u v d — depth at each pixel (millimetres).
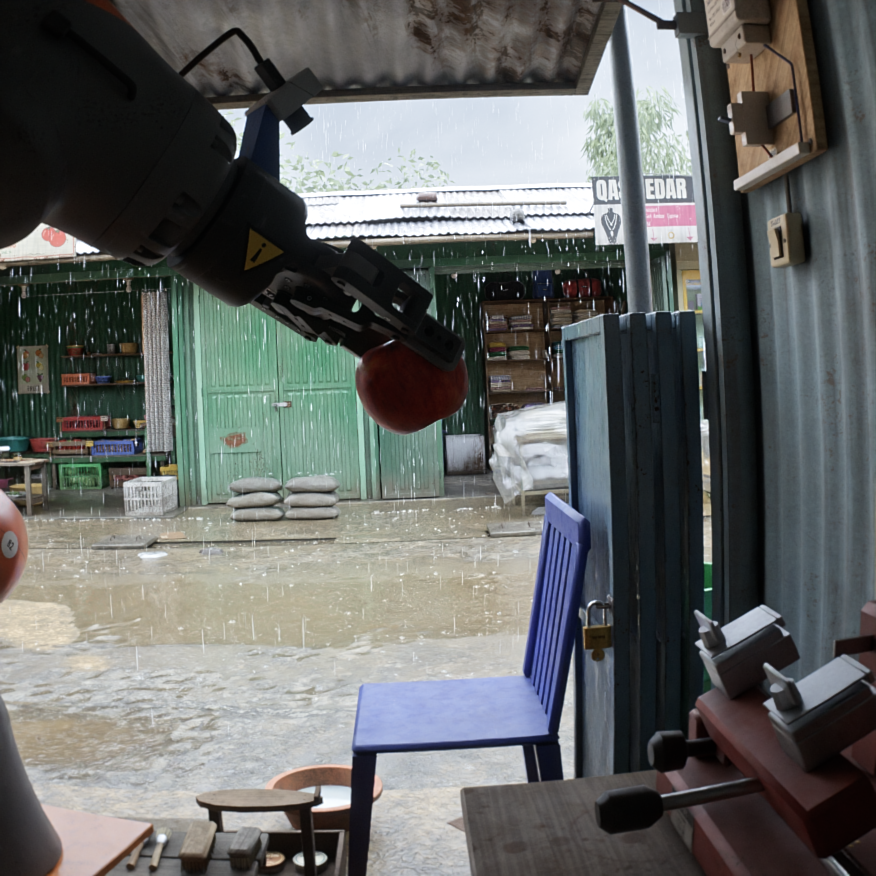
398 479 8935
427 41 2158
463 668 3587
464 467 10924
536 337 11694
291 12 2011
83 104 424
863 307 1109
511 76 2349
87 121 428
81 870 846
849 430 1144
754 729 511
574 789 695
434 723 1801
